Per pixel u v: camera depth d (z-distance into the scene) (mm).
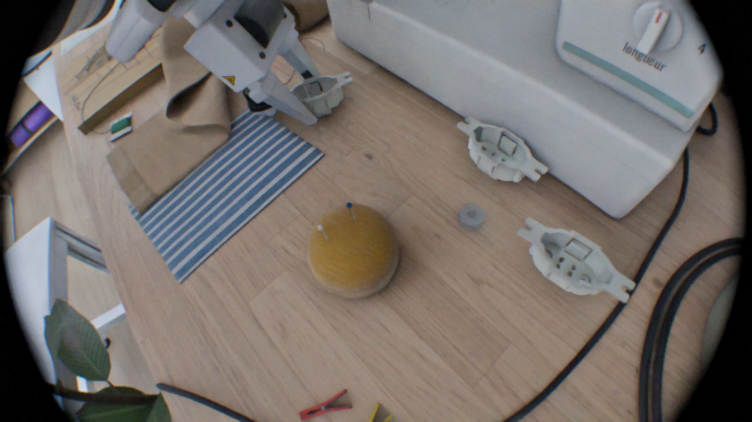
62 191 1426
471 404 205
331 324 244
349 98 366
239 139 353
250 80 277
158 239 301
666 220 246
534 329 222
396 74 359
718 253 218
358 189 302
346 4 341
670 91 179
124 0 194
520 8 275
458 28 269
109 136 398
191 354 244
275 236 288
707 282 215
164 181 332
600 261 214
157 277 283
